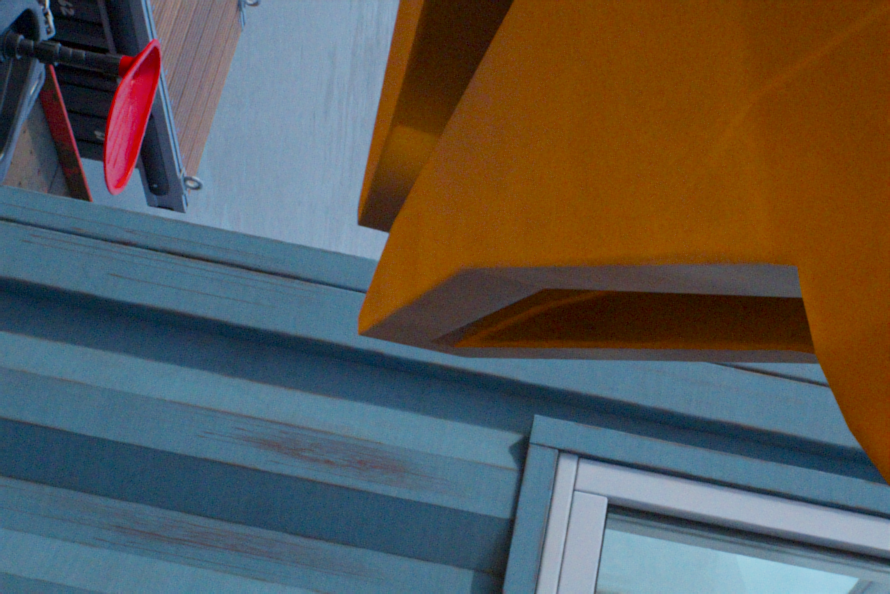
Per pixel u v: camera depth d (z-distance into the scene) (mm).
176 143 4766
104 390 2125
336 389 2209
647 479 2165
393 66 108
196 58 4822
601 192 58
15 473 2091
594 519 2129
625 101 56
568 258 62
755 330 98
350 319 2216
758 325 98
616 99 57
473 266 79
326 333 2201
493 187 76
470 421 2213
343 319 2214
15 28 2656
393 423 2181
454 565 2114
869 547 2163
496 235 75
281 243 2256
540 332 111
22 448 2091
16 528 2061
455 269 84
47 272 2189
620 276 61
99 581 2015
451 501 2117
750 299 99
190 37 4700
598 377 2224
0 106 2635
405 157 112
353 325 2212
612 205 57
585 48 61
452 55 103
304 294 2224
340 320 2213
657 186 52
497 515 2117
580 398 2218
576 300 110
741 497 2171
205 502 2101
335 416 2170
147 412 2119
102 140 4864
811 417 2238
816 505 2180
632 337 105
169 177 4871
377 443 2141
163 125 4618
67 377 2130
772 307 97
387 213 120
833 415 2244
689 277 54
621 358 111
